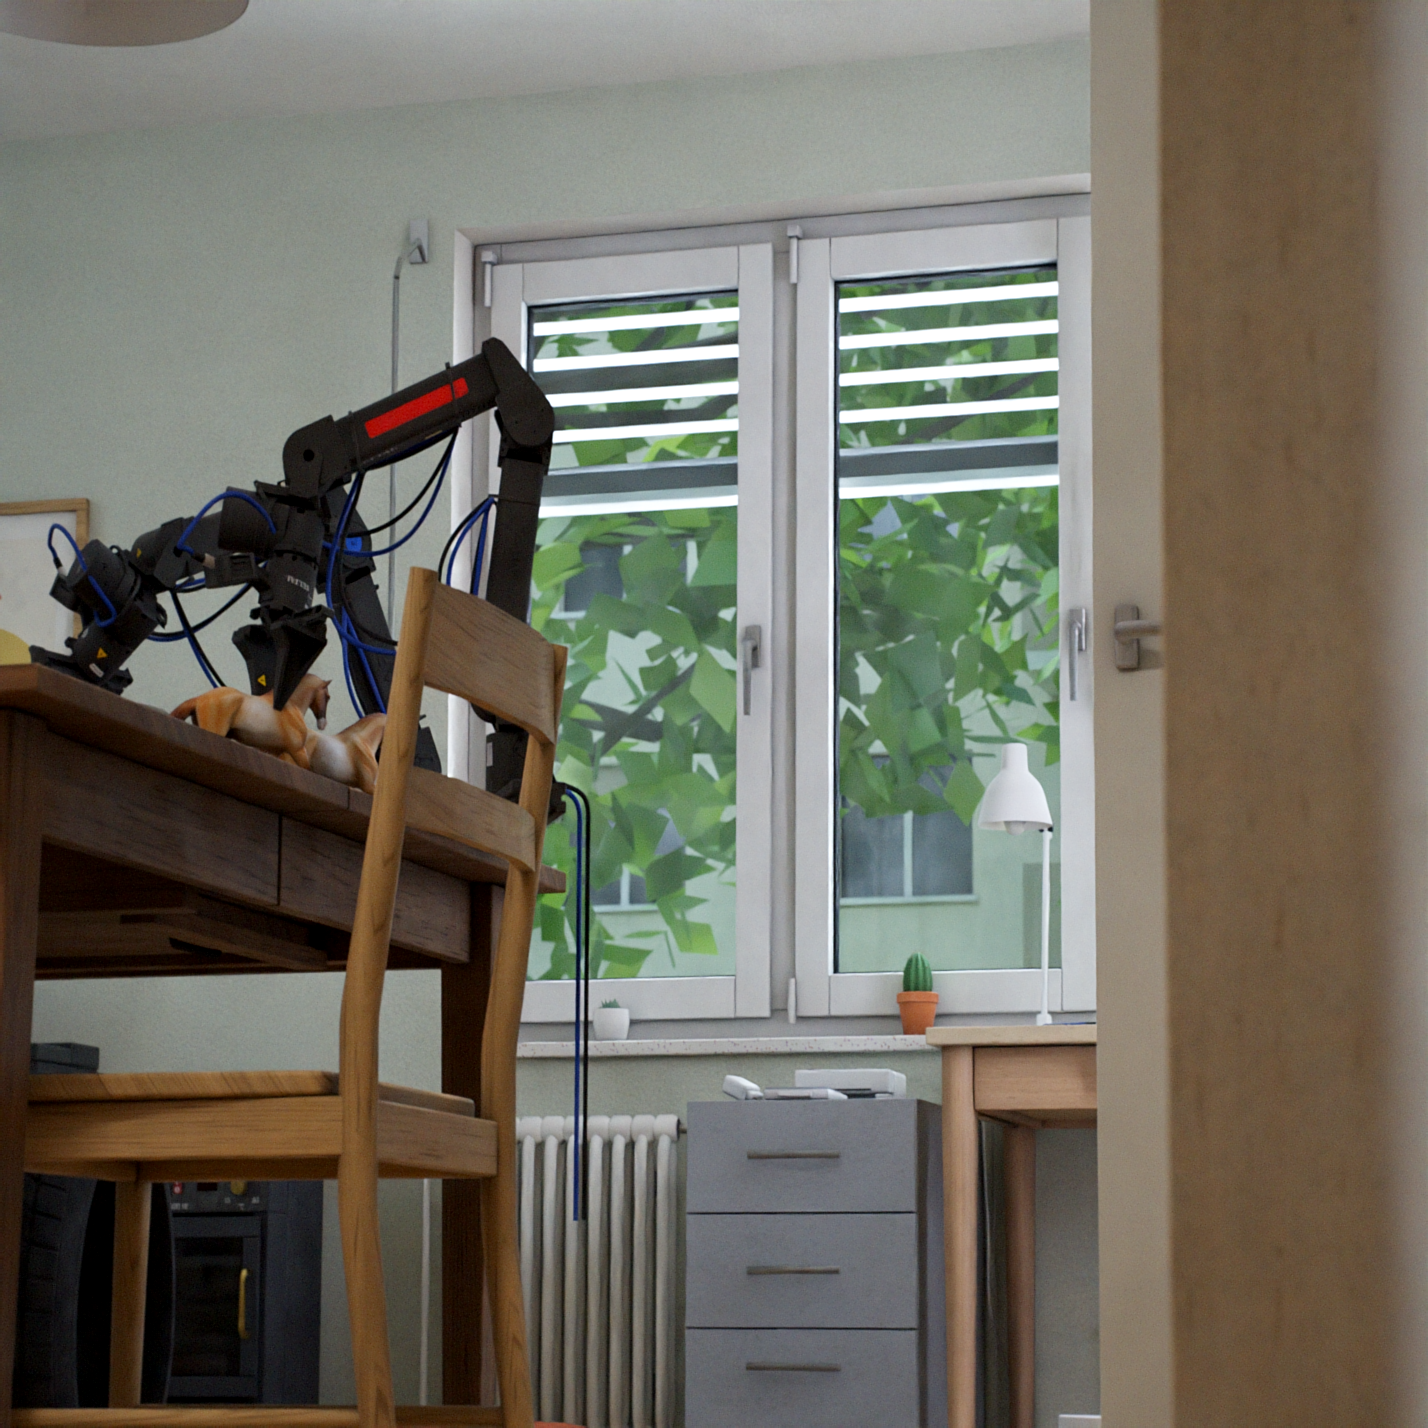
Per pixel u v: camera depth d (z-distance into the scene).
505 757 4.129
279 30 7.139
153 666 7.560
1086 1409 6.823
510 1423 3.511
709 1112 6.507
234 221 7.629
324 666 7.450
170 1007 7.457
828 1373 6.389
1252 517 1.491
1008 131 7.166
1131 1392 4.677
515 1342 3.522
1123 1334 4.689
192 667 7.534
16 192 7.783
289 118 7.620
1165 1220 4.689
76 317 7.708
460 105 7.512
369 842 3.238
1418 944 0.277
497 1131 3.548
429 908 4.241
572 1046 7.167
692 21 7.066
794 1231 6.437
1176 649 1.493
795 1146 6.454
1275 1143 1.458
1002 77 7.183
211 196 7.651
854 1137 6.426
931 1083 6.981
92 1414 3.245
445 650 3.294
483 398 4.181
